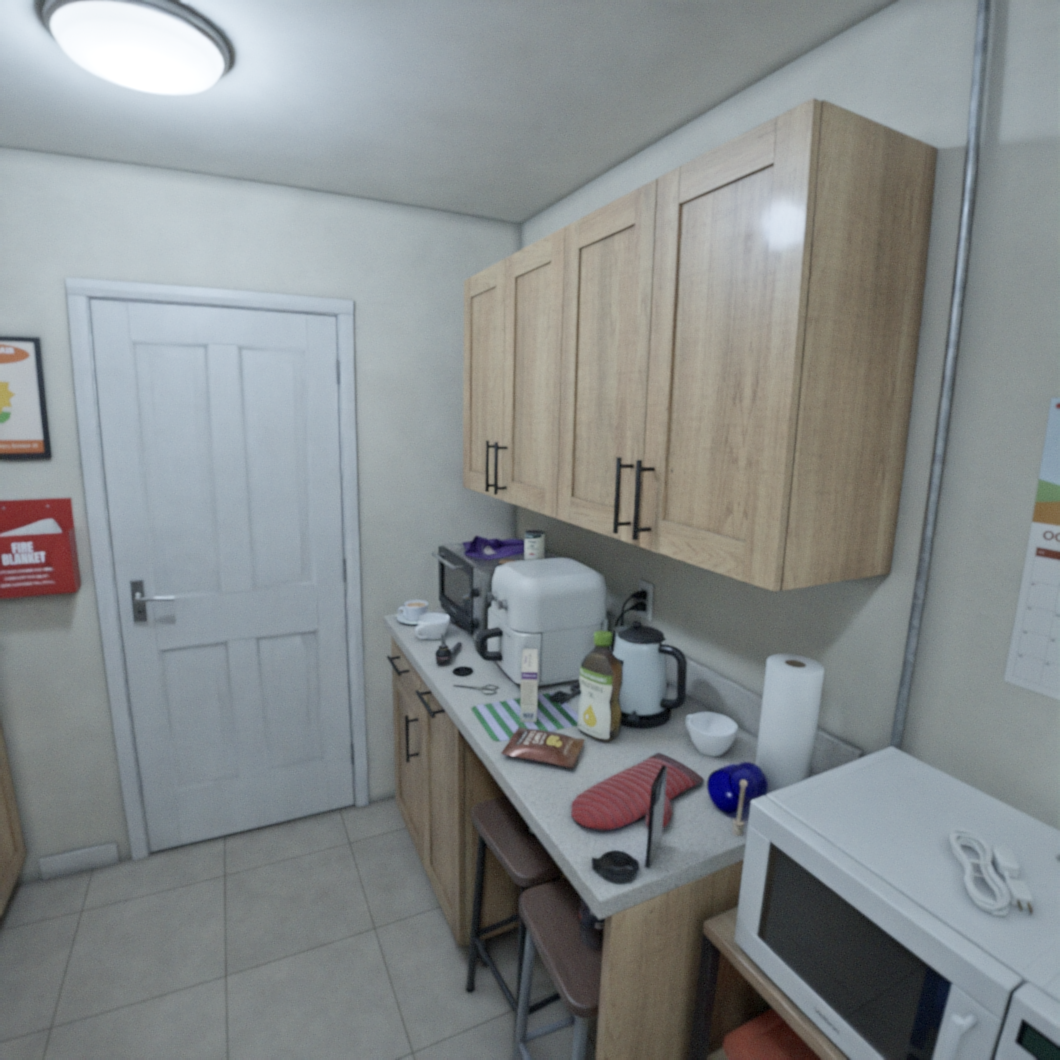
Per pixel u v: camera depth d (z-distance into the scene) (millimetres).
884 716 1161
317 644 2371
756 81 1328
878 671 1168
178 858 2200
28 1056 1453
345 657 2425
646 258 1234
